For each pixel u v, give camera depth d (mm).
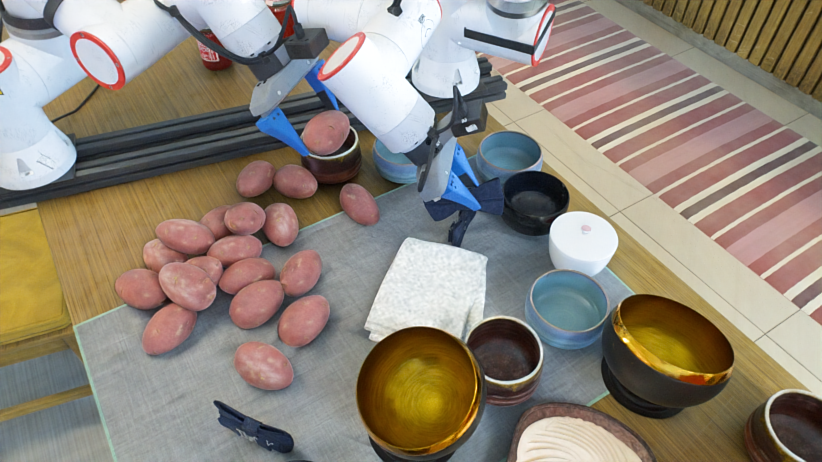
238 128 1256
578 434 810
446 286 976
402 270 996
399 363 843
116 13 743
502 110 2574
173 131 1209
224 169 1192
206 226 1023
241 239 994
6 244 1421
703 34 2777
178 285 888
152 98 1346
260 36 775
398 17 750
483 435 834
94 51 734
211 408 858
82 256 1044
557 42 2924
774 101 2623
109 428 838
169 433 834
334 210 1119
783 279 1973
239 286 950
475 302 970
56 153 1093
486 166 1105
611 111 2563
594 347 927
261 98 796
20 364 1756
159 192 1149
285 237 1023
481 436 833
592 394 875
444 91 1261
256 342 865
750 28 2576
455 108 734
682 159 2363
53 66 1044
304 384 884
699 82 2706
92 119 1295
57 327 1307
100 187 1152
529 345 885
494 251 1053
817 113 2539
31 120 1036
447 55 1215
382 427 801
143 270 954
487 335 902
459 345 807
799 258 2032
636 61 2816
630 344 766
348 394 873
